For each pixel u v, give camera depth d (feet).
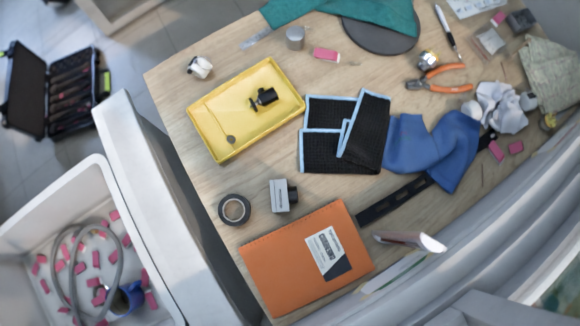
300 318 1.975
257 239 2.028
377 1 2.210
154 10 5.617
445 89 2.176
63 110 5.059
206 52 2.288
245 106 2.201
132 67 5.414
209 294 2.007
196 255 2.051
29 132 4.455
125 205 2.114
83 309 2.654
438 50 2.270
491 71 2.241
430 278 1.469
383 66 2.248
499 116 2.110
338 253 2.004
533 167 1.810
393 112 2.190
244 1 5.589
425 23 2.311
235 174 2.136
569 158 1.552
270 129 2.118
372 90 2.218
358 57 2.262
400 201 2.053
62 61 5.225
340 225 2.034
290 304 1.956
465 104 2.078
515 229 1.495
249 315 2.254
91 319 2.505
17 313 2.233
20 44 4.277
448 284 1.460
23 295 2.456
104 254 2.751
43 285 2.652
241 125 2.179
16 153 5.201
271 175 2.131
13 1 5.953
